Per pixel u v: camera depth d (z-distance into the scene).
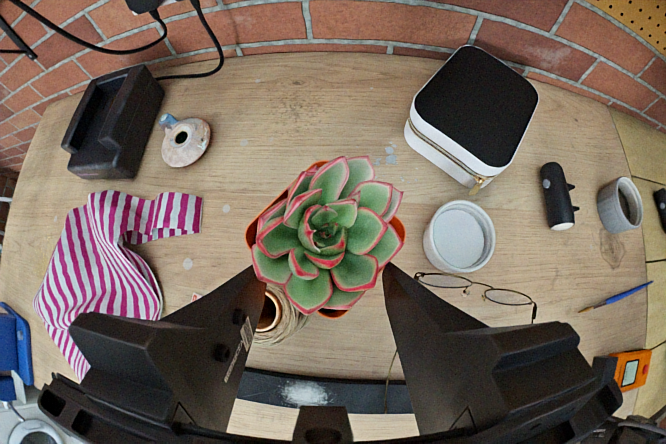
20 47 0.214
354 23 0.313
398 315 0.101
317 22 0.315
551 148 0.308
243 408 0.236
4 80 0.268
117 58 0.338
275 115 0.332
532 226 0.279
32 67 0.280
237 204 0.300
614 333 0.228
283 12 0.298
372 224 0.114
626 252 0.258
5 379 0.173
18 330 0.238
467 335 0.058
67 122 0.370
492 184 0.296
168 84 0.365
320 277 0.115
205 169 0.315
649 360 0.182
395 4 0.277
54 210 0.314
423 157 0.308
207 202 0.303
